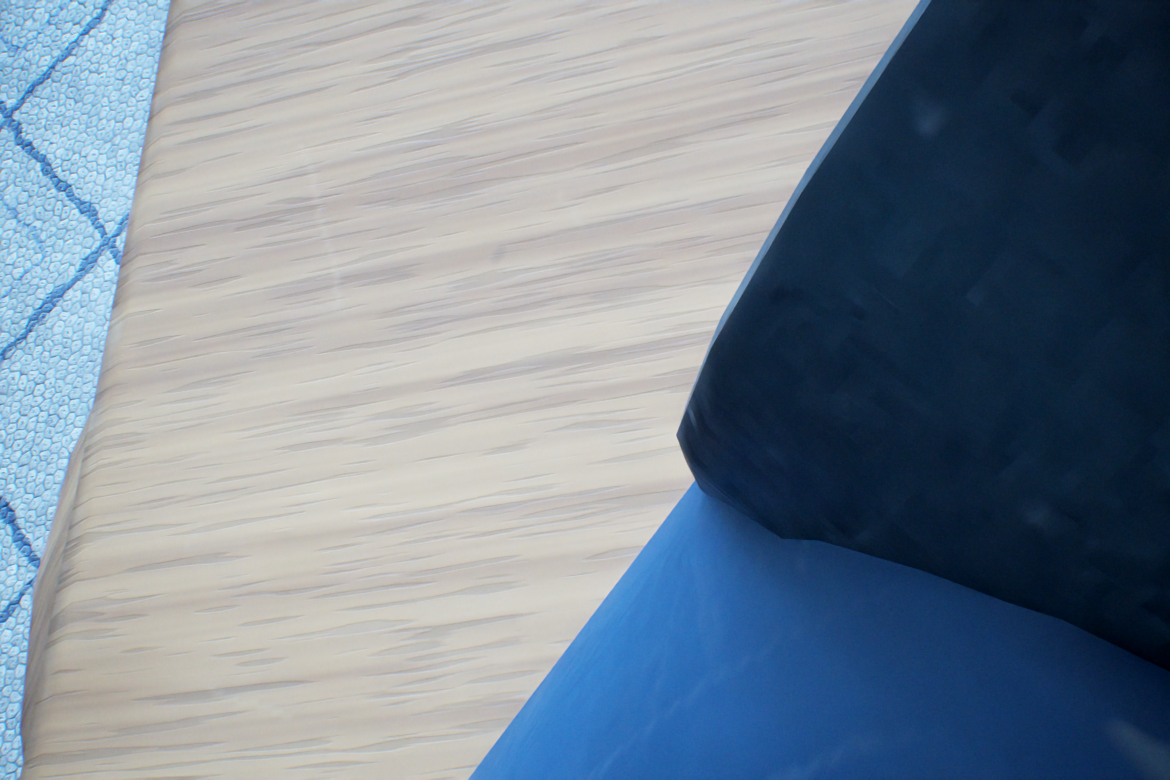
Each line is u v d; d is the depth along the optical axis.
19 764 1.288
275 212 0.246
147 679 0.230
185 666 0.228
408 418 0.227
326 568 0.225
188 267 0.248
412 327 0.231
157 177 0.255
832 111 0.218
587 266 0.224
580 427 0.218
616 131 0.229
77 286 1.407
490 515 0.219
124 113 1.445
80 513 0.243
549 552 0.214
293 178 0.246
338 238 0.240
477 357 0.226
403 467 0.225
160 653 0.230
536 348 0.224
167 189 0.254
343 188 0.243
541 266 0.227
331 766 0.216
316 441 0.231
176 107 0.258
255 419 0.236
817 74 0.221
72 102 1.470
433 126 0.240
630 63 0.231
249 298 0.243
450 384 0.227
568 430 0.218
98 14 1.489
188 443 0.239
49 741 0.232
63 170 1.450
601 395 0.218
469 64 0.241
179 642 0.230
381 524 0.224
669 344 0.217
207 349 0.243
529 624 0.212
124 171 1.426
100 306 1.392
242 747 0.222
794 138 0.219
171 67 0.261
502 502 0.219
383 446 0.227
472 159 0.236
